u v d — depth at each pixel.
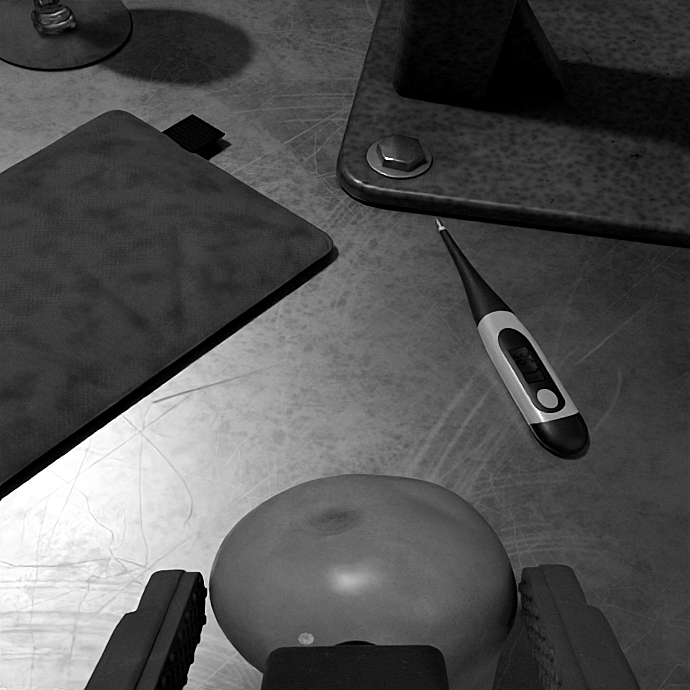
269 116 0.444
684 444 0.377
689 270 0.415
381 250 0.413
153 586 0.215
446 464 0.369
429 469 0.368
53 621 0.336
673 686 0.335
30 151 0.428
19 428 0.352
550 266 0.413
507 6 0.370
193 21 0.468
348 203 0.423
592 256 0.416
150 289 0.375
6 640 0.332
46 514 0.353
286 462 0.366
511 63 0.422
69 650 0.331
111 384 0.366
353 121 0.428
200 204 0.395
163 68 0.454
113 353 0.367
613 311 0.404
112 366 0.366
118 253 0.378
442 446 0.372
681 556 0.356
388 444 0.372
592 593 0.349
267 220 0.399
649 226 0.409
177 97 0.446
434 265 0.410
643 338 0.399
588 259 0.415
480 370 0.388
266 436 0.371
